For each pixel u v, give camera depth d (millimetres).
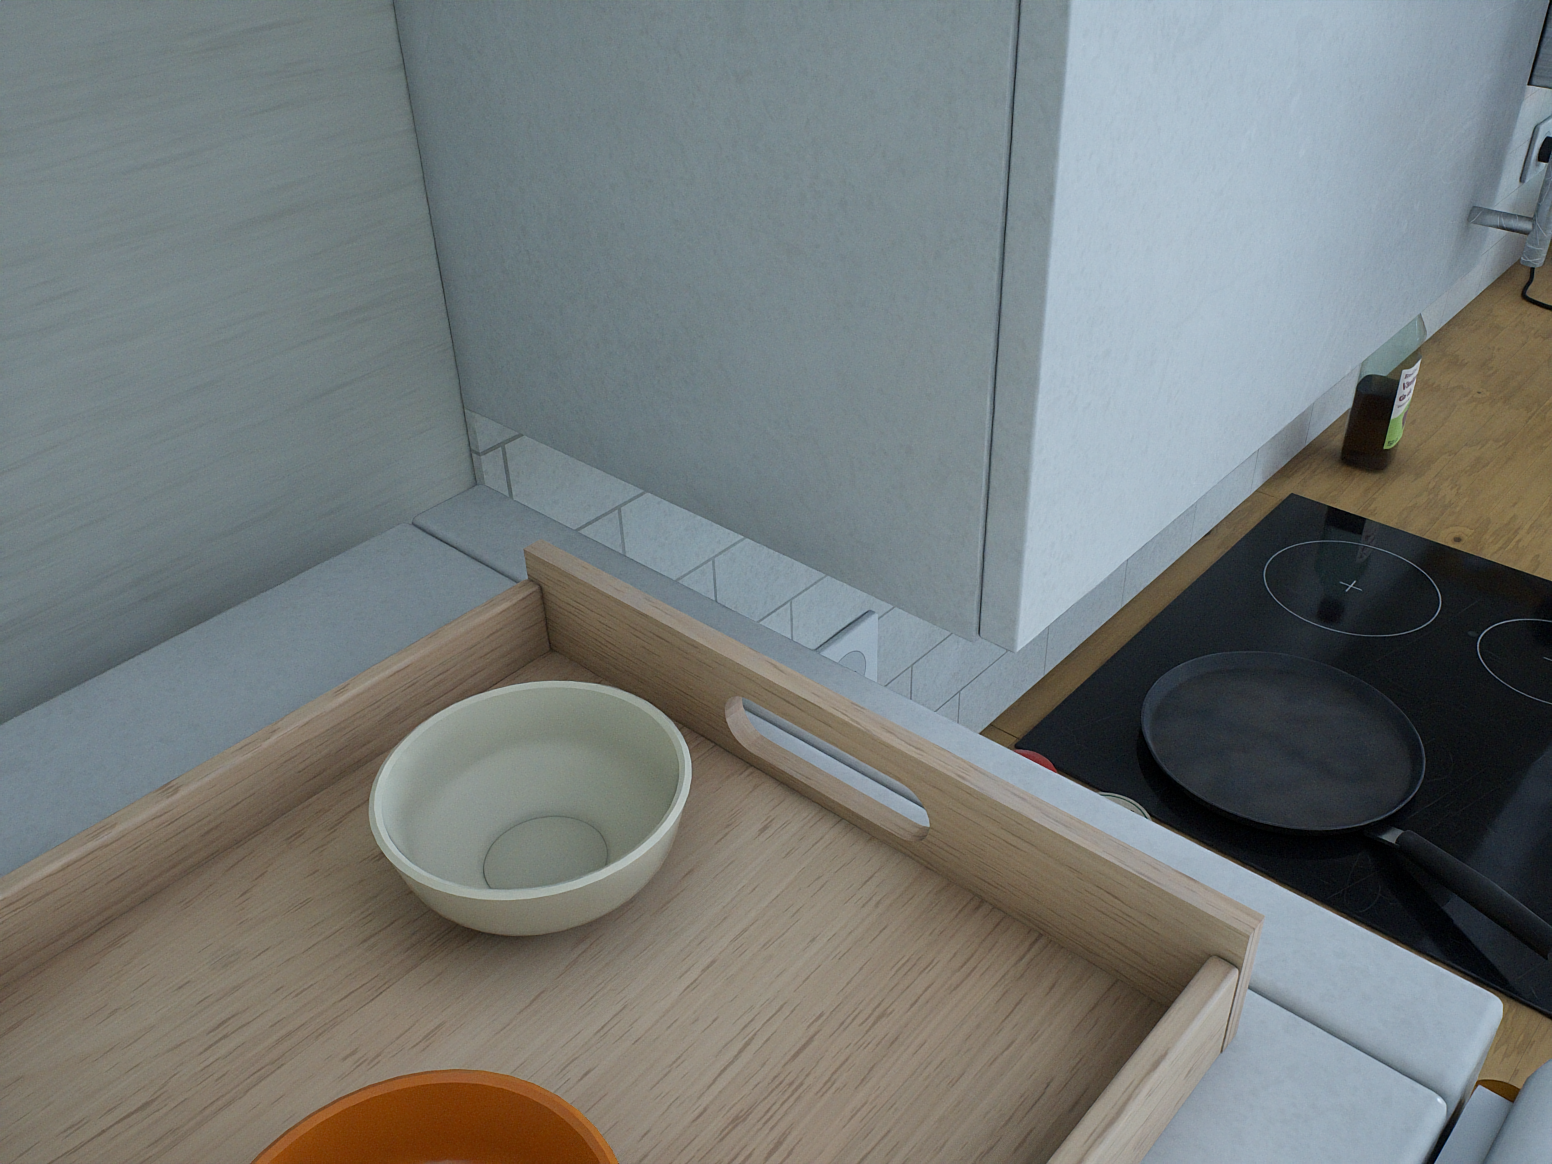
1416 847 1155
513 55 577
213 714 544
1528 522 1619
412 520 662
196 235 588
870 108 468
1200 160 507
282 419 651
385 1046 407
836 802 478
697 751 510
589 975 427
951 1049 401
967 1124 382
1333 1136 382
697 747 511
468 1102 352
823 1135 380
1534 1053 1033
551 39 558
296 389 651
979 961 427
